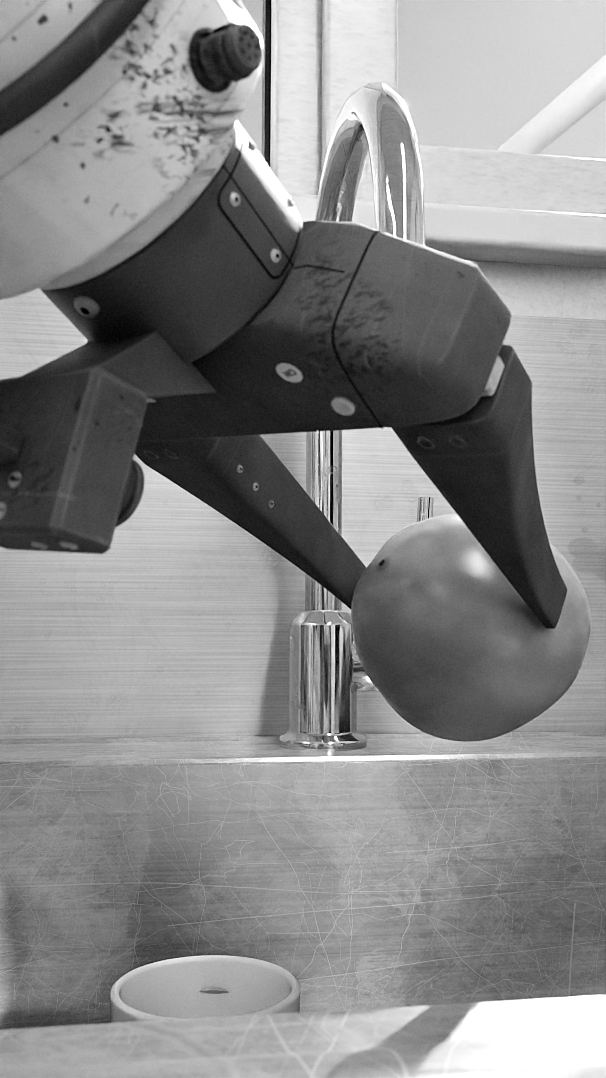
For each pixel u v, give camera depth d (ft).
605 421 2.489
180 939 1.842
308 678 2.041
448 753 1.986
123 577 2.281
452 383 0.746
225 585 2.316
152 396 0.758
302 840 1.900
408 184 1.515
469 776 1.966
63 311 0.781
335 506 2.098
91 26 0.564
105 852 1.842
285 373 0.786
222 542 2.321
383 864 1.918
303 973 1.868
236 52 0.614
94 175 0.623
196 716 2.285
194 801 1.879
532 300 2.485
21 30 0.566
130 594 2.281
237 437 1.051
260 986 1.532
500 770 1.978
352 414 0.801
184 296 0.738
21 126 0.594
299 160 2.810
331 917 1.889
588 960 1.954
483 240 2.373
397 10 2.816
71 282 0.723
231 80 0.633
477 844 1.951
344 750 2.015
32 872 1.818
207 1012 1.551
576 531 2.457
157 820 1.864
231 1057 0.609
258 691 2.311
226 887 1.867
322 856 1.902
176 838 1.865
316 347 0.751
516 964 1.931
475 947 1.923
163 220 0.695
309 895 1.888
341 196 1.997
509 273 2.481
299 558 1.144
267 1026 0.659
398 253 0.775
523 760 1.987
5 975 1.787
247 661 2.312
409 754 1.969
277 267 0.768
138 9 0.576
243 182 0.737
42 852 1.826
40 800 1.837
